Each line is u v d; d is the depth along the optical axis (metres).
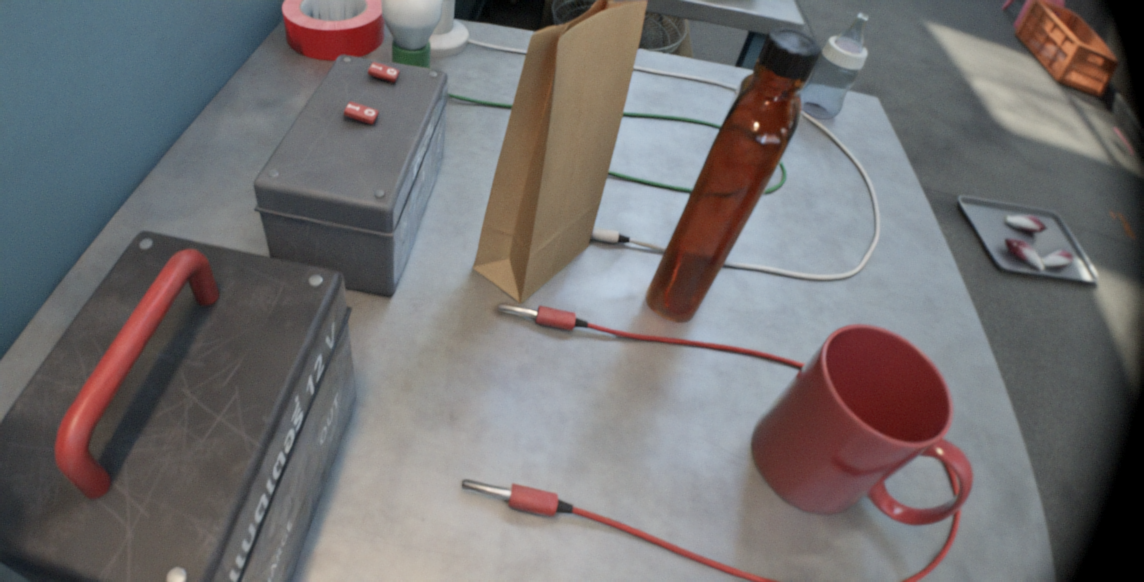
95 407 0.218
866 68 2.452
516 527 0.359
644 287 0.492
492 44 0.745
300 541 0.331
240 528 0.236
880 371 0.366
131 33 0.518
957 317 0.487
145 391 0.263
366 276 0.456
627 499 0.373
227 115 0.619
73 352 0.273
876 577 0.342
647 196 0.568
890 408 0.366
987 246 1.706
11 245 0.431
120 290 0.299
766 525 0.364
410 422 0.401
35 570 0.229
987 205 1.868
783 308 0.484
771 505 0.373
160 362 0.273
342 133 0.452
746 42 0.940
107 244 0.492
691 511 0.369
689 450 0.397
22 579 0.317
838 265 0.521
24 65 0.409
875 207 0.573
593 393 0.423
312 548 0.344
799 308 0.485
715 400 0.424
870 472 0.322
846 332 0.352
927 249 0.542
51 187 0.461
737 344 0.458
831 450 0.328
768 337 0.464
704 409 0.419
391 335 0.447
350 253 0.441
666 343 0.455
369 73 0.497
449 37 0.719
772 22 0.865
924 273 0.520
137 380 0.266
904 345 0.346
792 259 0.522
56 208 0.471
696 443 0.401
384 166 0.429
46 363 0.268
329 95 0.485
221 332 0.286
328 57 0.697
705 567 0.346
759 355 0.449
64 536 0.218
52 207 0.467
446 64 0.708
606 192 0.569
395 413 0.405
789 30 0.344
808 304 0.488
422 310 0.464
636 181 0.580
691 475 0.385
